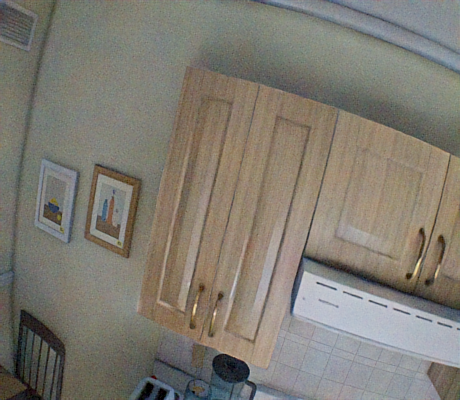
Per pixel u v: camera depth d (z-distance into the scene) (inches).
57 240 60.07
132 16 52.64
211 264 39.46
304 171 36.10
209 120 38.08
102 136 55.73
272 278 38.03
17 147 58.54
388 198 34.23
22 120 58.01
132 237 55.95
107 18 53.78
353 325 31.42
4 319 63.23
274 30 47.64
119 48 53.67
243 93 36.87
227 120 37.87
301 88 47.57
